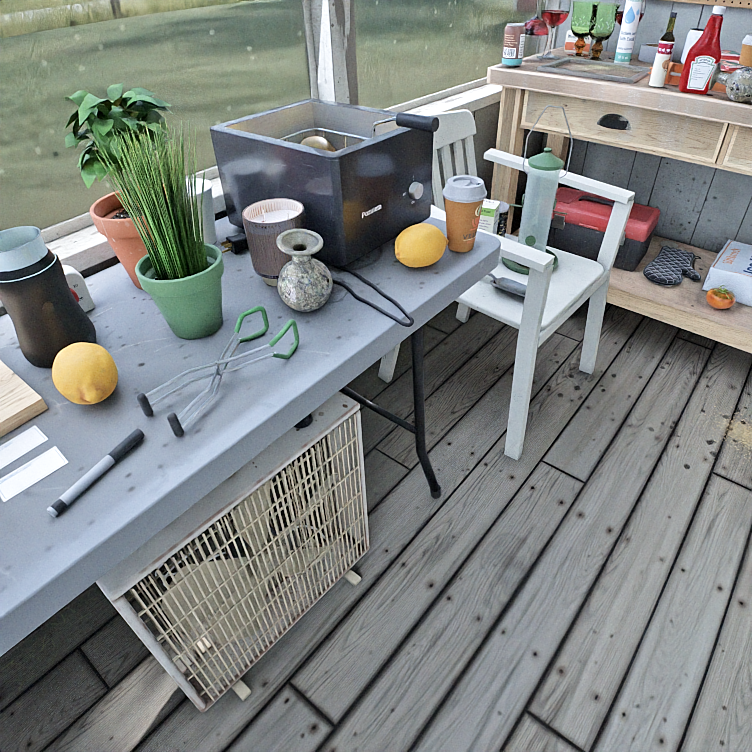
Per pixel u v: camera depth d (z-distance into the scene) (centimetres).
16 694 104.9
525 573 125.2
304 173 82.4
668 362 184.9
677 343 193.4
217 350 74.3
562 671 107.5
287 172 84.9
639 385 175.9
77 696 105.1
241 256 96.1
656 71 137.1
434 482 138.3
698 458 150.7
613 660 108.8
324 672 108.9
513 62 159.8
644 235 176.1
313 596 119.1
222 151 93.1
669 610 116.5
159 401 64.4
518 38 155.4
